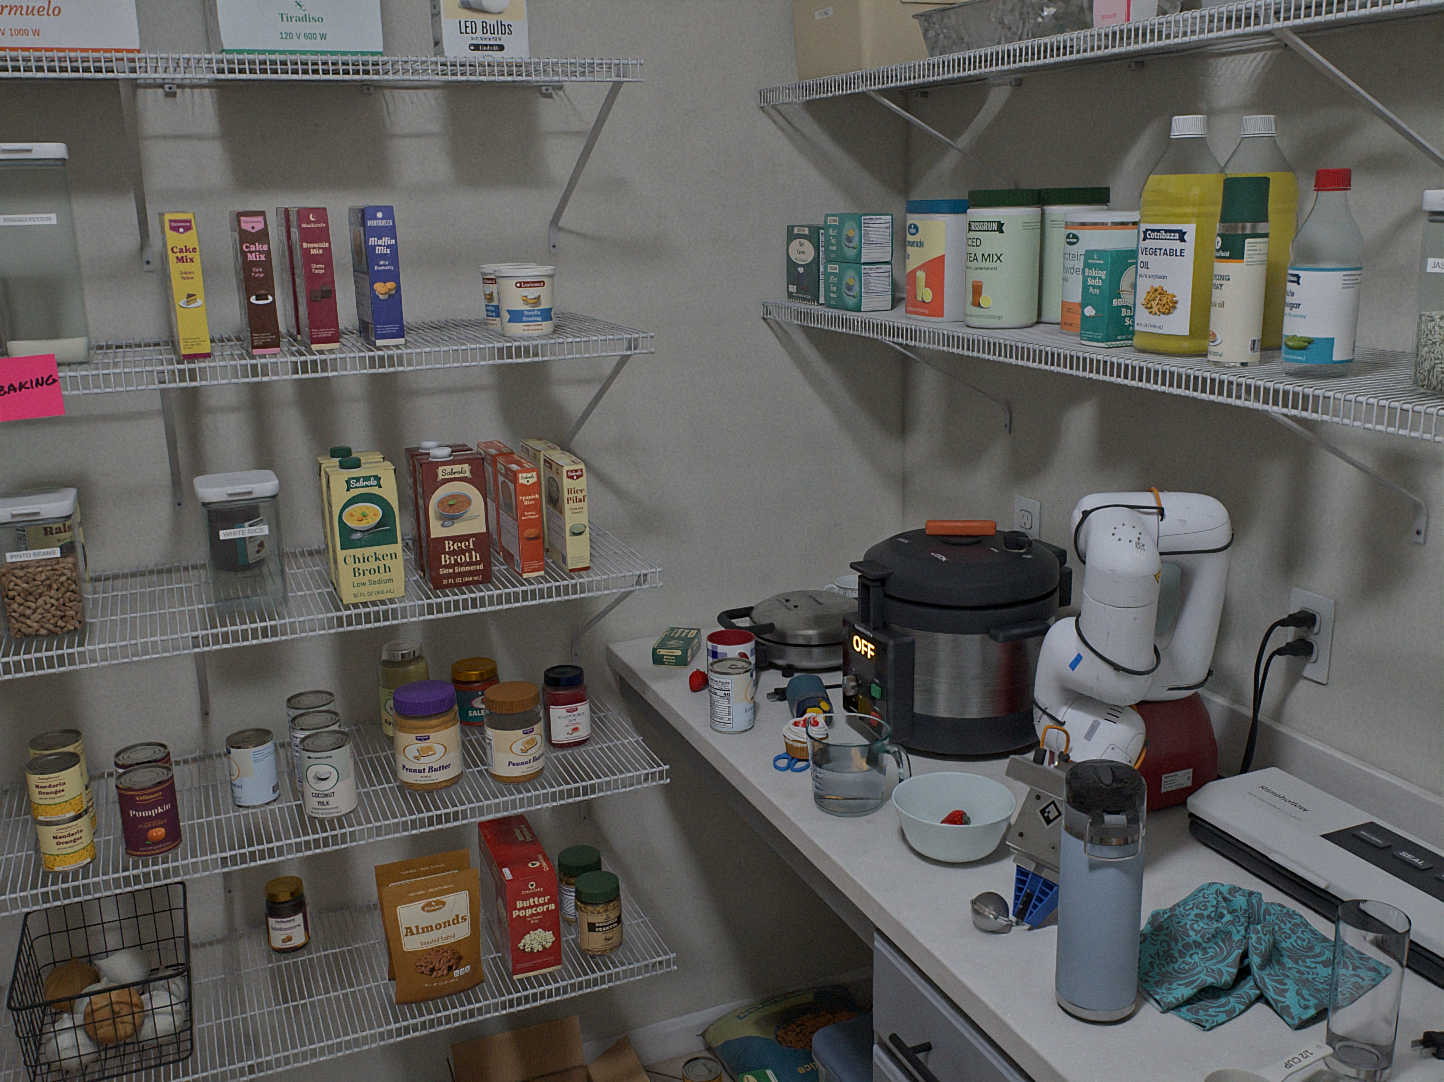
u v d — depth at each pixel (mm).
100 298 2034
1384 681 1642
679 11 2280
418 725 2025
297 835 2346
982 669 1897
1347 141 1597
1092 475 2116
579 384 2361
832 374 2552
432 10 1903
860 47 2083
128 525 2123
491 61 1789
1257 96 1716
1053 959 1449
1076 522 1503
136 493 2117
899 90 2473
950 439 2487
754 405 2503
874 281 2172
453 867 2166
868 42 2074
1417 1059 1271
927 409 2549
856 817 1784
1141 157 1926
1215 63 1775
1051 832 1514
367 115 2124
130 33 1728
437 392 2266
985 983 1408
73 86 1957
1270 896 1564
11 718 2120
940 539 1994
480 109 2189
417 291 2216
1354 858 1497
